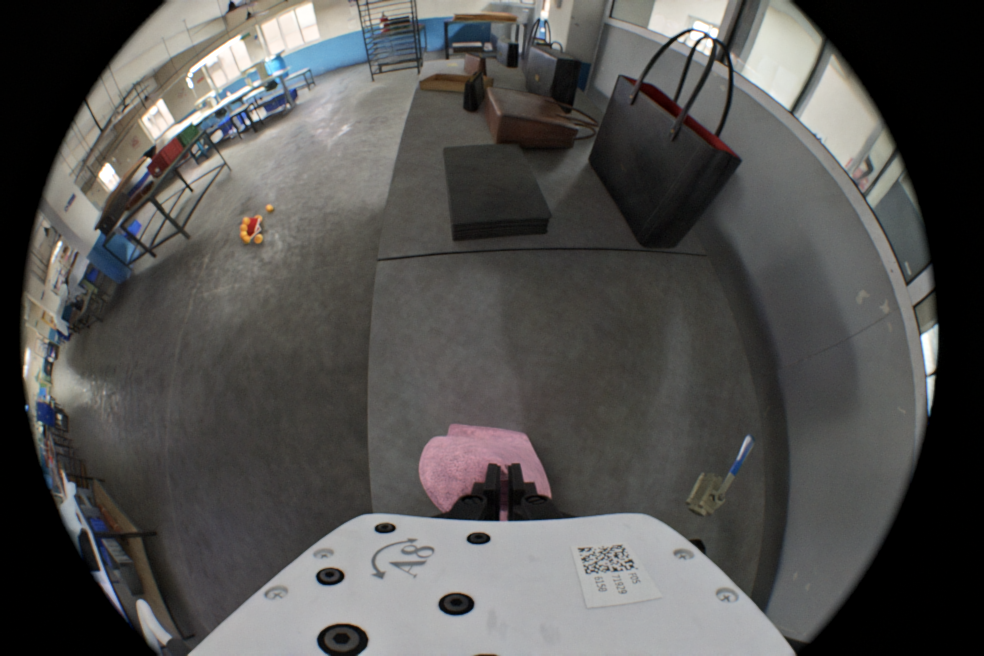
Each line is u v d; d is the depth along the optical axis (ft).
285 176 6.216
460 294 1.606
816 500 0.725
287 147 7.048
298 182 6.014
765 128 1.078
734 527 0.983
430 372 1.427
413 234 1.785
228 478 3.163
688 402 1.354
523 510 0.289
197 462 3.162
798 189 1.008
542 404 1.368
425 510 1.155
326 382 3.969
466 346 1.484
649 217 1.572
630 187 1.672
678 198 1.275
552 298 1.604
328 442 3.610
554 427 1.322
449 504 0.497
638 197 1.619
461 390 1.394
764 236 1.598
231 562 2.435
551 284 1.642
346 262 4.850
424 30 10.528
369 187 5.719
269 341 4.210
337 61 11.735
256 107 8.211
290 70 10.917
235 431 3.527
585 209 1.918
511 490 0.336
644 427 1.309
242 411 3.682
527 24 5.277
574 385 1.406
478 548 0.165
